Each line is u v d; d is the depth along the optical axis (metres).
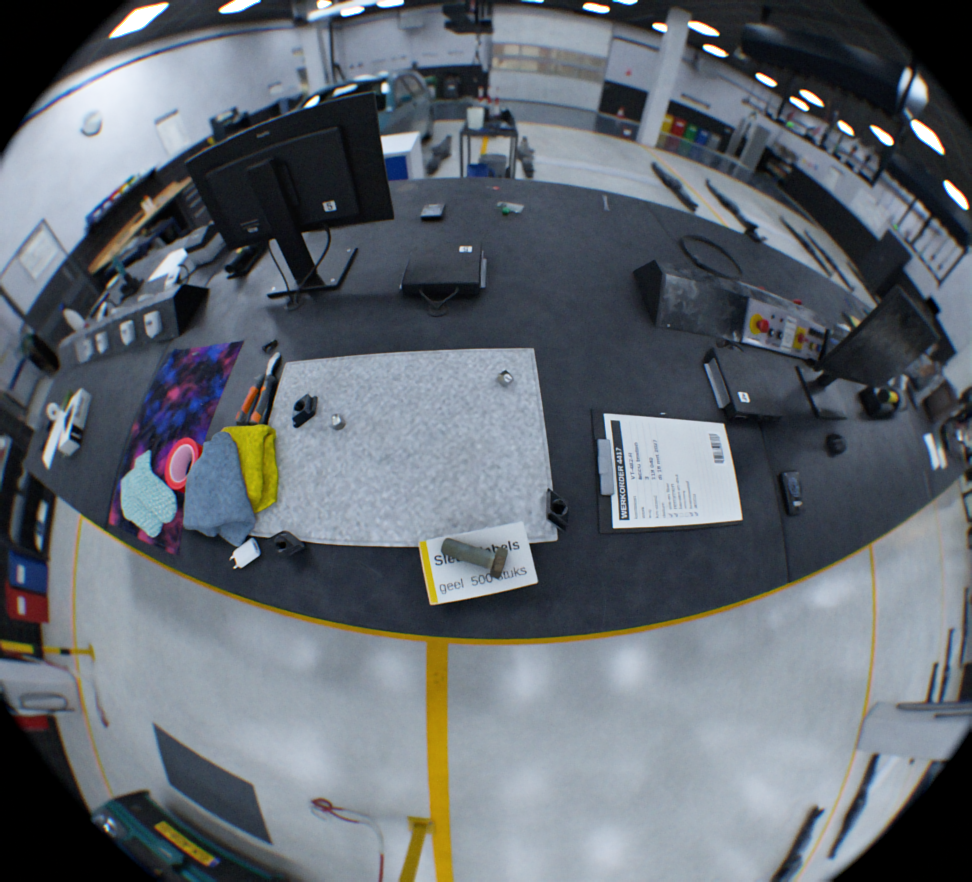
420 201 0.912
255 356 0.601
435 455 0.515
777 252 1.056
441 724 1.001
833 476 0.525
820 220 5.441
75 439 0.424
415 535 0.458
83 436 0.461
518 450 0.525
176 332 0.629
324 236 0.819
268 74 2.765
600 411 0.566
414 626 0.400
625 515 0.483
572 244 0.812
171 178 2.143
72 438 0.409
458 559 0.388
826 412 0.600
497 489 0.495
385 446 0.518
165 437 0.495
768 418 0.561
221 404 0.543
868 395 0.636
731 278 0.819
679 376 0.619
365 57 5.009
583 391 0.587
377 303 0.672
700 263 0.822
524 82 6.383
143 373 0.577
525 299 0.690
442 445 0.524
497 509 0.481
